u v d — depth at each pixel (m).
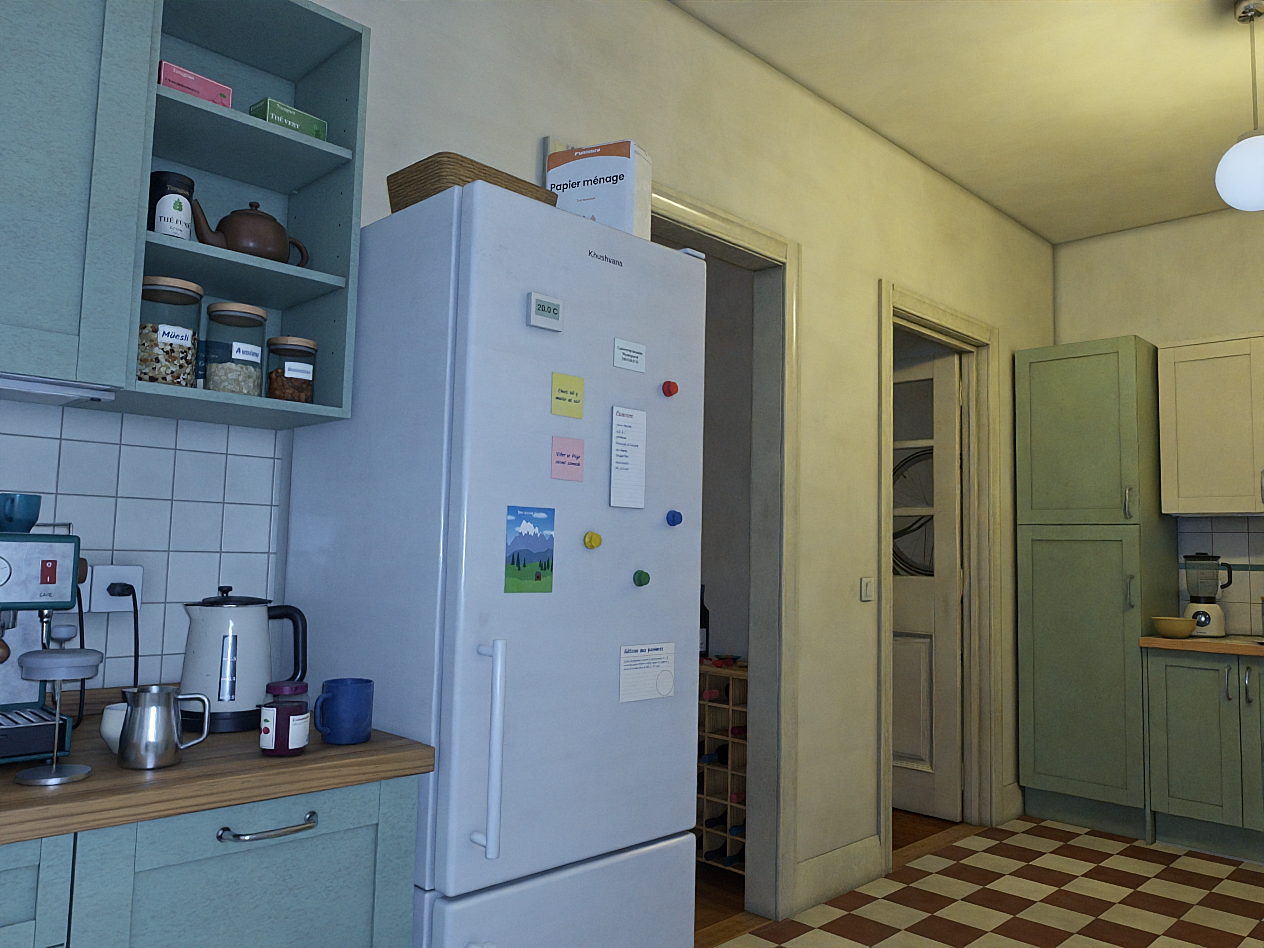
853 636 3.558
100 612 1.700
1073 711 4.349
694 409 1.951
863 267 3.728
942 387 4.572
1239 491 4.162
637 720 1.794
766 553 3.283
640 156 2.032
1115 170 4.154
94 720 1.655
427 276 1.669
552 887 1.629
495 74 2.461
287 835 1.367
